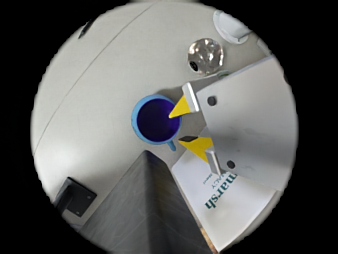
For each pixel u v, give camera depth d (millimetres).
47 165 250
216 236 117
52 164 253
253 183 128
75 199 269
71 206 269
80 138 259
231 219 120
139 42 252
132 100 270
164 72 274
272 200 153
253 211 107
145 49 257
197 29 272
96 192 285
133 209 53
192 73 287
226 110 64
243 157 65
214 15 264
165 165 114
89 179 277
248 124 54
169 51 268
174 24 260
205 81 92
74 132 255
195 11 262
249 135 56
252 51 311
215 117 74
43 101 228
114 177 288
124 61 253
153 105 275
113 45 243
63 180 264
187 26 266
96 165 275
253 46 310
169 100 223
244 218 110
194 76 289
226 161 80
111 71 251
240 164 69
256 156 56
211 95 69
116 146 278
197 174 220
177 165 297
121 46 246
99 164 277
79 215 277
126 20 238
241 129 59
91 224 93
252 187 126
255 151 56
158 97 218
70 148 258
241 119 57
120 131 275
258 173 58
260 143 52
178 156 313
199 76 292
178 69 279
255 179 61
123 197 75
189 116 302
